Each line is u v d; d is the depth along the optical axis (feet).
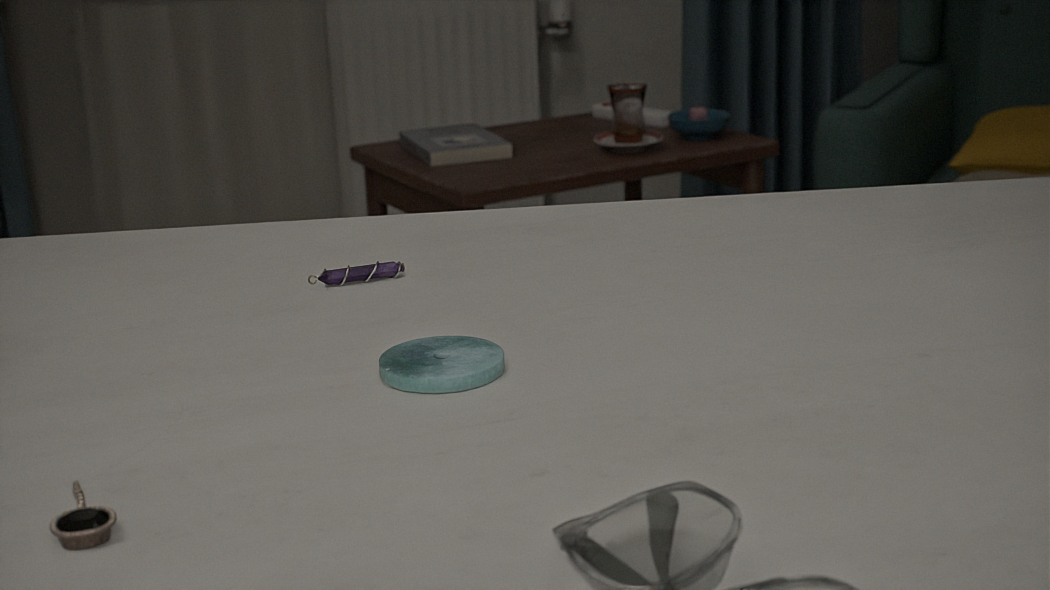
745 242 2.579
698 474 1.663
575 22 10.065
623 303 2.276
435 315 2.258
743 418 1.814
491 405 1.891
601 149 7.601
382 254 2.604
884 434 1.748
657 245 2.584
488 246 2.625
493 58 9.791
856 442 1.729
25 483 1.714
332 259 2.586
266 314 2.298
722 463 1.689
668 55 10.173
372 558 1.501
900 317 2.156
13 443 1.834
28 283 2.523
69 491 1.688
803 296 2.271
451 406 1.894
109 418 1.902
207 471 1.727
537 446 1.758
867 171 7.798
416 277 2.458
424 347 2.044
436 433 1.810
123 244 2.747
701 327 2.151
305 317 2.276
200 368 2.072
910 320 2.141
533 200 10.091
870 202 2.813
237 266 2.569
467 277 2.445
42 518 1.622
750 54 9.364
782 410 1.833
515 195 6.947
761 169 7.680
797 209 2.785
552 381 1.965
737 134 7.828
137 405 1.943
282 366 2.066
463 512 1.595
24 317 2.337
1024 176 7.814
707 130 7.656
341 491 1.659
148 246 2.725
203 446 1.800
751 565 1.452
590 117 8.467
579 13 10.048
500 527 1.556
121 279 2.522
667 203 2.871
